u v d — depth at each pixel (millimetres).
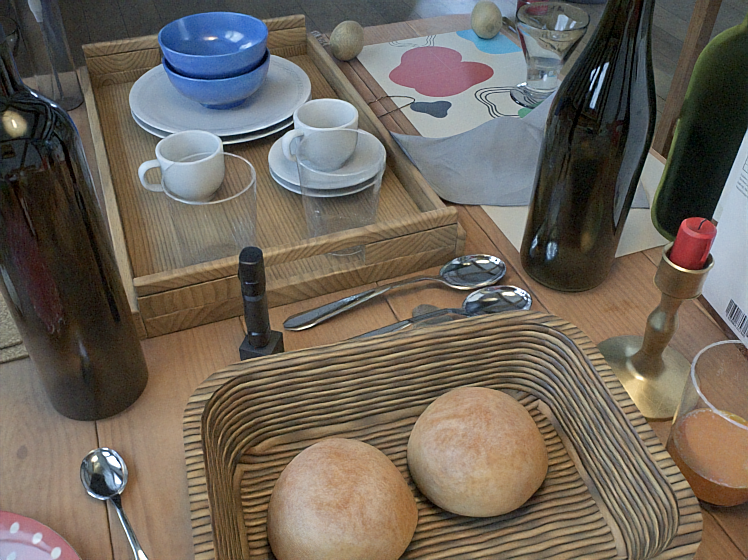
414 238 622
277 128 778
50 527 465
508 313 511
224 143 756
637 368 543
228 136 784
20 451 507
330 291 626
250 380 472
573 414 496
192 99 784
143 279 553
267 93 839
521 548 448
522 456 443
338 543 405
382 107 870
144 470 496
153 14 2959
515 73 934
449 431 452
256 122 784
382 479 426
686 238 461
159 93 833
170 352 576
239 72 765
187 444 428
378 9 3011
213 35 830
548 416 520
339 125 734
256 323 523
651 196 735
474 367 517
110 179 698
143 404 538
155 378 556
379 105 873
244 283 499
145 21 2907
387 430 513
